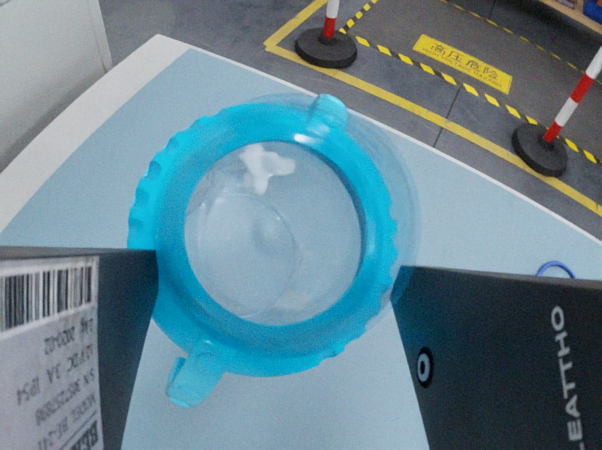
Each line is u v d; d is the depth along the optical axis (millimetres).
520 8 2200
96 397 54
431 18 1923
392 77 1625
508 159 1459
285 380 253
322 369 259
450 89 1632
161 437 226
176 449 223
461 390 63
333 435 238
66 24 384
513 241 324
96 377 54
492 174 1411
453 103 1586
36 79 385
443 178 350
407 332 91
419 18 1905
